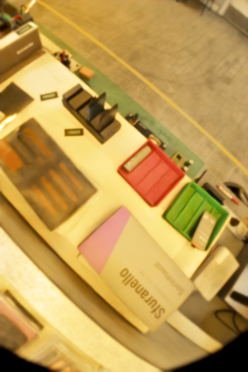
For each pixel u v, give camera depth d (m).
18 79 0.399
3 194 0.348
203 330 0.653
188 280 0.264
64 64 0.841
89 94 0.367
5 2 0.980
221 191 0.820
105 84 0.878
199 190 0.358
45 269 0.233
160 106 1.823
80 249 0.261
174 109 1.832
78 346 0.191
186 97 1.890
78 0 2.138
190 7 2.354
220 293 0.661
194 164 0.818
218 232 0.331
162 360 0.238
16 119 0.373
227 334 0.651
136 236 0.274
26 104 0.380
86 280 0.310
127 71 1.894
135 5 2.218
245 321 0.671
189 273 0.330
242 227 0.774
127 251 0.267
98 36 1.989
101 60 1.898
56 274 0.248
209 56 2.105
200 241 0.321
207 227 0.338
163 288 0.258
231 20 2.354
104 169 0.366
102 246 0.265
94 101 0.308
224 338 0.645
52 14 2.023
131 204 0.353
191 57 2.060
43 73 0.410
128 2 2.222
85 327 0.199
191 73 1.990
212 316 0.672
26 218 0.326
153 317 0.246
